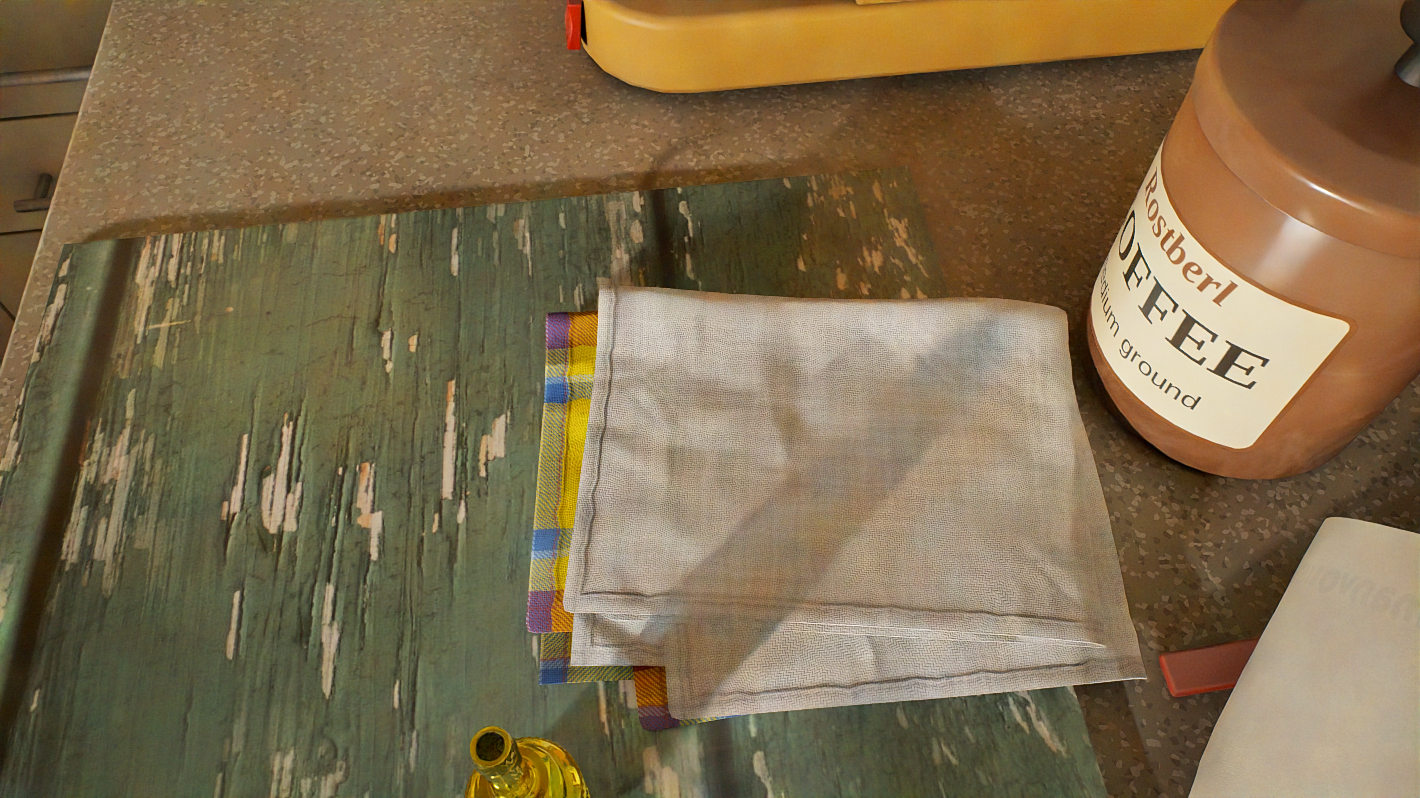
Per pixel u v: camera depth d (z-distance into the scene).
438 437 0.378
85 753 0.318
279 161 0.460
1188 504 0.361
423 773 0.313
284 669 0.331
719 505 0.351
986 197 0.442
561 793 0.277
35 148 0.992
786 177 0.446
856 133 0.464
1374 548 0.269
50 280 0.424
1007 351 0.379
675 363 0.381
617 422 0.371
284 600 0.344
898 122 0.468
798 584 0.335
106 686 0.329
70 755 0.317
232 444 0.377
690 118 0.471
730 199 0.440
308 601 0.344
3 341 1.216
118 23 0.514
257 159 0.461
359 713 0.323
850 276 0.416
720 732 0.318
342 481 0.368
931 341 0.382
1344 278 0.280
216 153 0.463
